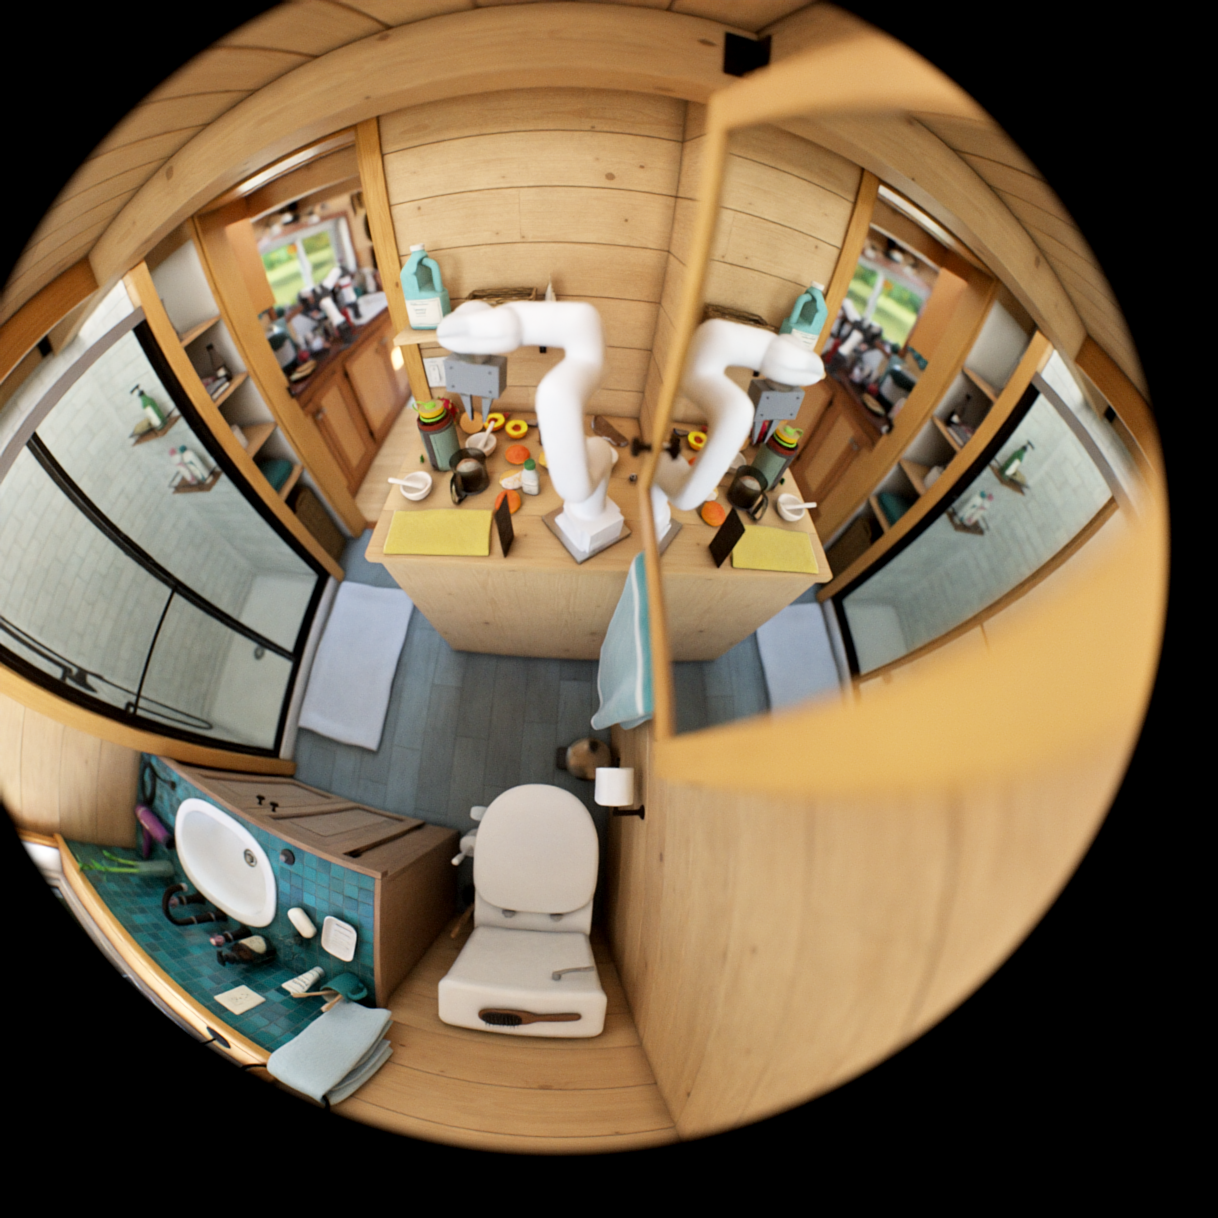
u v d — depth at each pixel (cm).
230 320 78.7
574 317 47.8
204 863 40.9
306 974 25.0
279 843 49.8
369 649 161.6
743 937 21.1
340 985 25.3
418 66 14.5
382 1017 20.4
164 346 53.6
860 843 14.3
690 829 46.4
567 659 163.3
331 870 48.9
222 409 113.4
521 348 102.7
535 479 95.5
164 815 41.7
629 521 96.1
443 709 148.3
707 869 36.2
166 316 49.7
